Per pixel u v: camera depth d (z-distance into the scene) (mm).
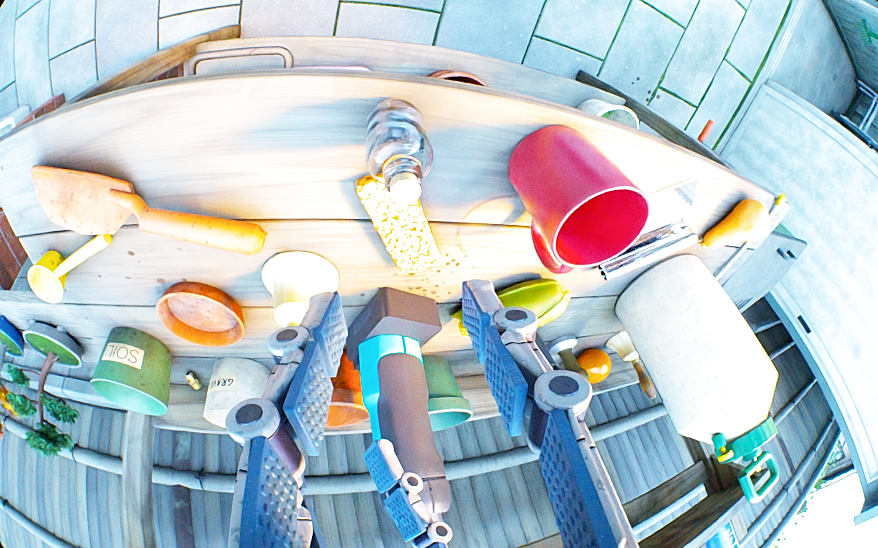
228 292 304
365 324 366
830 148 824
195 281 277
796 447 900
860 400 676
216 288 291
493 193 299
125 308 264
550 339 585
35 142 82
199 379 427
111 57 418
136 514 217
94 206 158
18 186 87
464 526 584
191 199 210
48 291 156
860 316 745
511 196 307
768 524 626
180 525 355
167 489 403
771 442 903
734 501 391
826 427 1001
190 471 457
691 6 784
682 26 861
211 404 337
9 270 259
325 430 474
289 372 89
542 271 414
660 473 759
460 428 754
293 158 220
